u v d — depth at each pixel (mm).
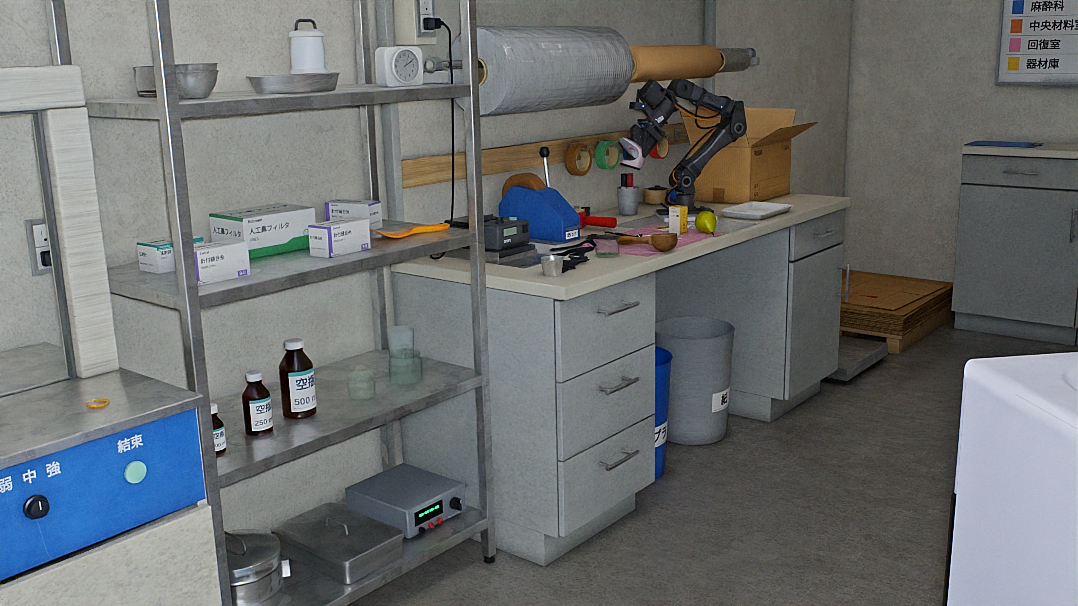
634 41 3748
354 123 2766
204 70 2025
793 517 3031
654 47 3442
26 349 2099
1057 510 1114
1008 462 1204
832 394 4082
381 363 2787
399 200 2871
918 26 5044
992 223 4697
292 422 2355
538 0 3295
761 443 3600
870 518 3011
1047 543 1135
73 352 1893
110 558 1679
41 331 2168
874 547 2837
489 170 3180
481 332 2642
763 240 3659
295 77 2183
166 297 2003
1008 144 4699
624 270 2730
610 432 2818
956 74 4975
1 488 1542
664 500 3167
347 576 2420
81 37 2152
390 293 2954
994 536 1242
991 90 4888
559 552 2824
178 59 2335
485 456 2723
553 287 2557
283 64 2561
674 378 3554
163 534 1752
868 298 4827
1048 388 1185
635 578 2705
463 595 2641
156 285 2067
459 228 2645
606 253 2937
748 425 3773
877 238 5395
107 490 1681
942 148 5089
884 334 4604
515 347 2681
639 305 2848
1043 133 4780
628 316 2811
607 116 3677
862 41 5236
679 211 3162
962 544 1318
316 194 2697
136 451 1714
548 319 2588
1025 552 1178
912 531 2924
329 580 2454
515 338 2674
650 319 2903
